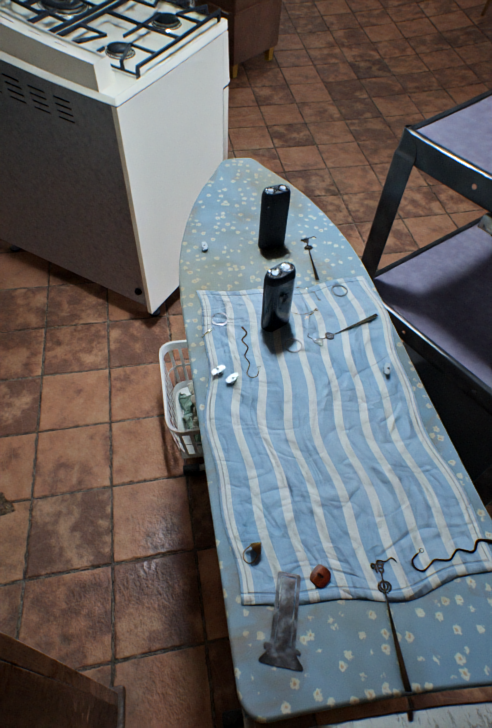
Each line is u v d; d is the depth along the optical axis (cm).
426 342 113.3
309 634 58.7
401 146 95.6
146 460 167.5
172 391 178.0
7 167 179.7
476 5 400.3
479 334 115.7
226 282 94.6
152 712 126.7
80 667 132.0
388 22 393.1
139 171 151.2
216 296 92.1
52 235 196.0
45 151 163.0
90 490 161.0
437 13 397.8
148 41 152.5
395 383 80.9
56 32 145.9
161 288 193.0
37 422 175.7
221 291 92.9
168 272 192.7
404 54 363.4
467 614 60.7
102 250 185.8
